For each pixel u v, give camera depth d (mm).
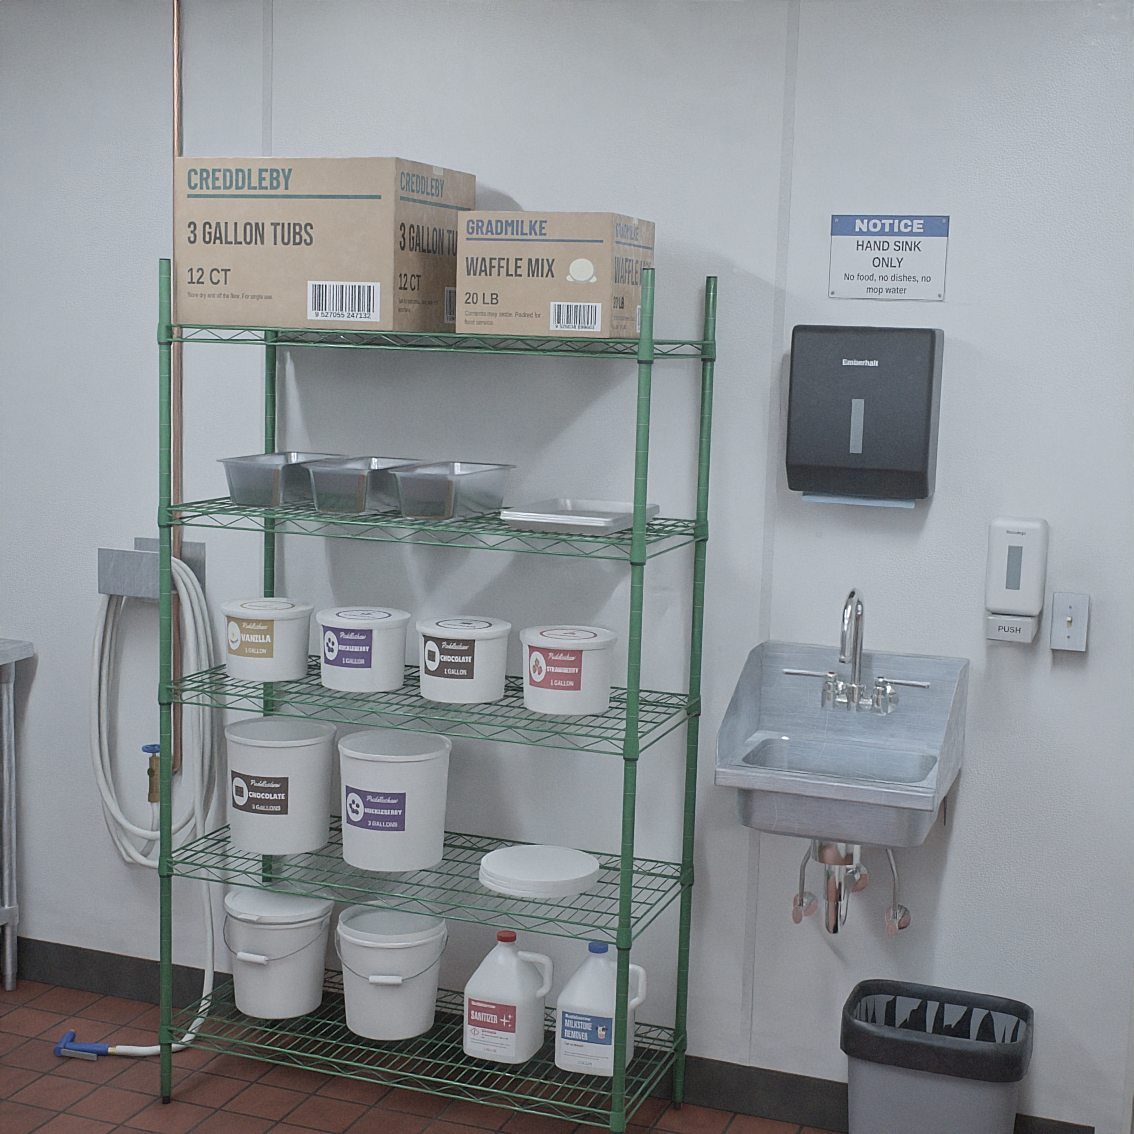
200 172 3579
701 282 3716
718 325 3714
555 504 3755
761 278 3670
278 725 4007
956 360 3552
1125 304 3427
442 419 3961
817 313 3638
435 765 3731
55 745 4440
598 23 3725
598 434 3836
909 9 3501
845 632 3453
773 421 3695
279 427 4108
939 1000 3655
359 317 3495
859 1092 3498
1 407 4372
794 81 3594
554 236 3387
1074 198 3436
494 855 3754
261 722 3994
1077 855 3588
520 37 3789
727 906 3865
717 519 3766
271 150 4027
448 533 3990
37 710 4446
